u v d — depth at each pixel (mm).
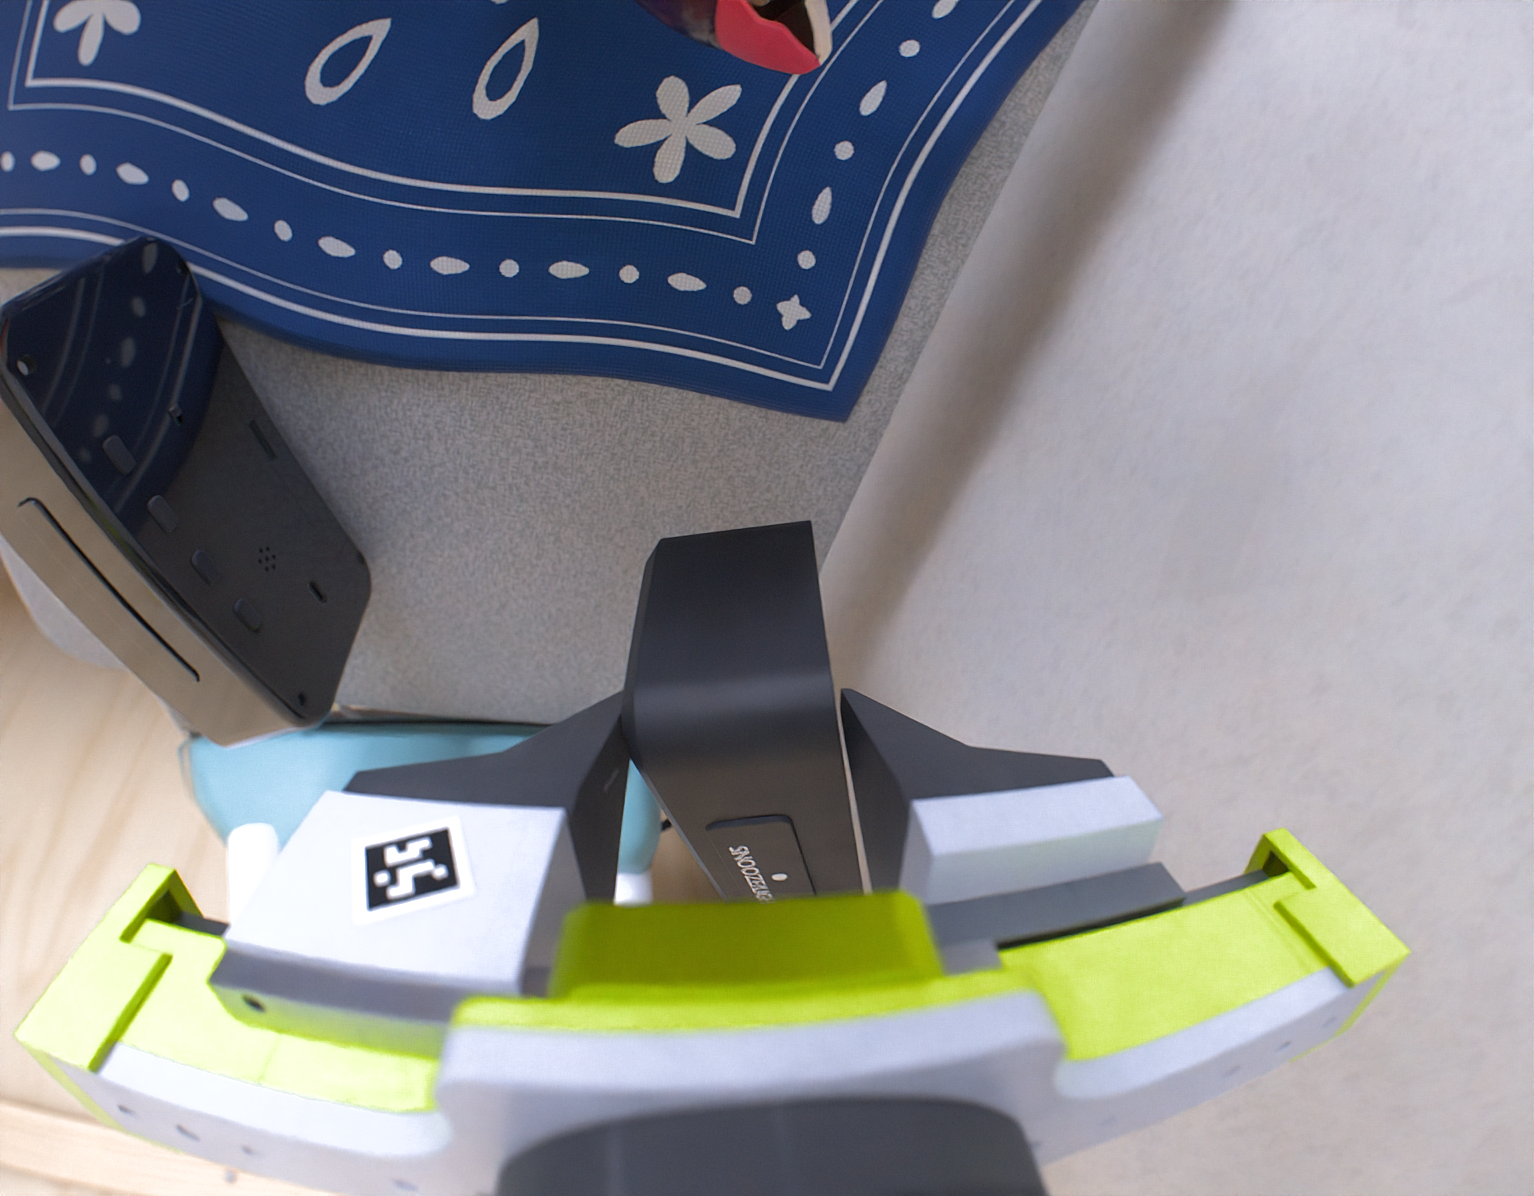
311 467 159
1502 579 100
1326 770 129
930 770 98
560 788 80
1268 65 156
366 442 163
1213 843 152
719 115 144
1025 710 228
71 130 67
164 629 95
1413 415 121
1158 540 187
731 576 138
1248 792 147
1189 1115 132
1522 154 93
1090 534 213
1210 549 170
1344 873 119
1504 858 88
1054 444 235
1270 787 141
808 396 210
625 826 275
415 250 136
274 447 139
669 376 189
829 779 122
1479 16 95
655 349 182
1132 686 188
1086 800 88
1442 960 93
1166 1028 61
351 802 64
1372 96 126
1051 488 233
